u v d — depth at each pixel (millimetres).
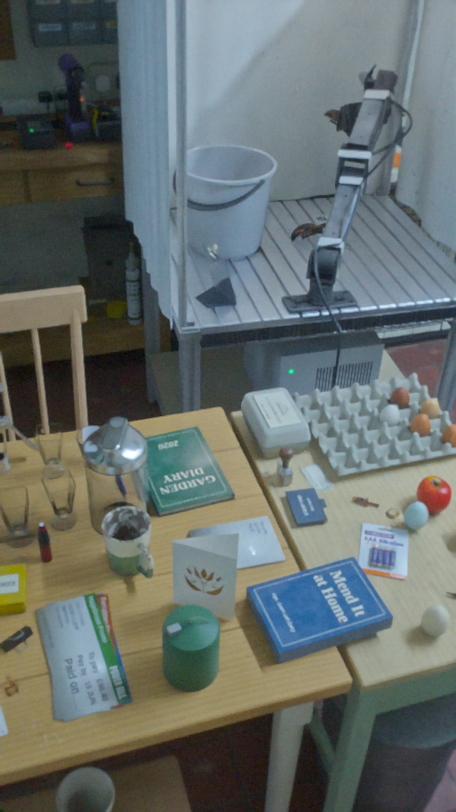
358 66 2429
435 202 2389
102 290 3111
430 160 2425
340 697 1580
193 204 2185
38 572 1359
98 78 2786
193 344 2037
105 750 1124
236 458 1605
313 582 1322
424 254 2342
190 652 1130
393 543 1459
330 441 1652
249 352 2639
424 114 2433
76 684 1189
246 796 1809
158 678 1205
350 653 1273
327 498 1550
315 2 2271
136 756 1874
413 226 2490
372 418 1715
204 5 2220
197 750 1891
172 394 2598
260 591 1304
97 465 1315
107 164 2527
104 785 1287
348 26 2344
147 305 2660
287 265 2262
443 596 1369
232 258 2283
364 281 2202
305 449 1646
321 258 2014
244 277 2200
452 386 2361
